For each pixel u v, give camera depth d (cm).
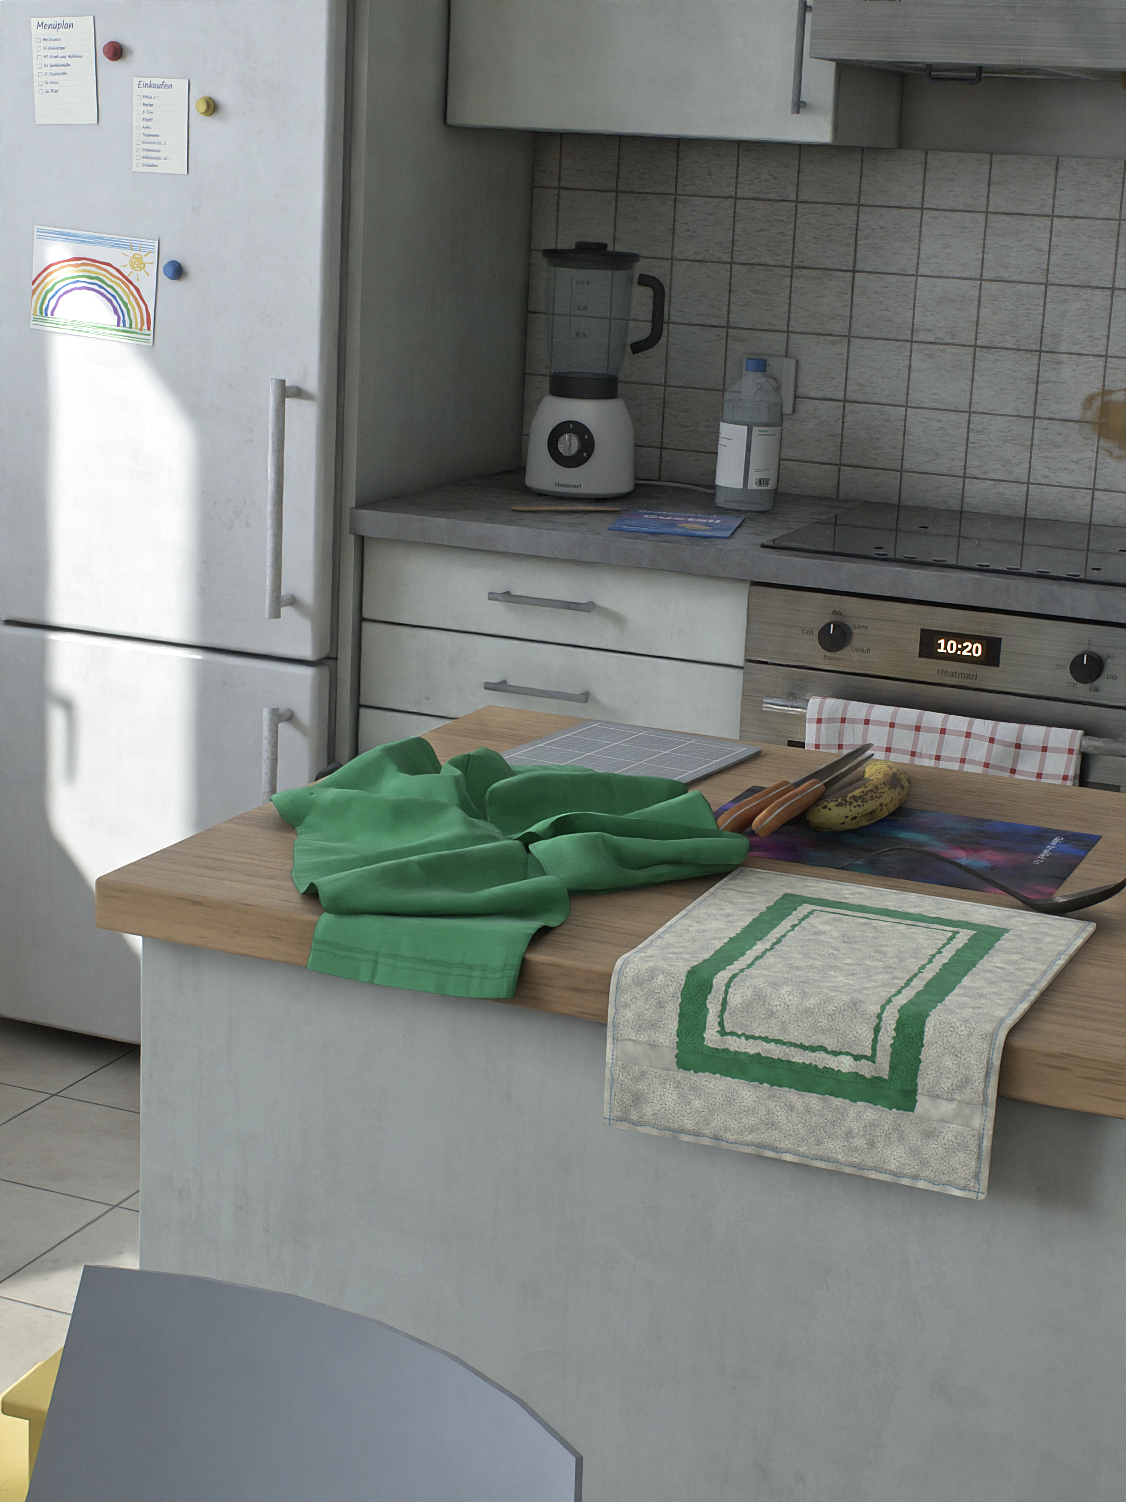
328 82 346.1
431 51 366.5
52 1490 145.4
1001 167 376.8
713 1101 162.7
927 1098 157.0
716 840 184.6
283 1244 183.1
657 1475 174.8
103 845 385.6
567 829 187.5
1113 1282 159.1
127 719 379.3
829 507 386.5
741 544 345.8
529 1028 171.6
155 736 378.0
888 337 388.6
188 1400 143.1
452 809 188.9
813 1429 169.4
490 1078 173.6
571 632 356.4
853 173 385.6
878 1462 168.0
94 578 376.6
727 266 396.2
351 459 362.1
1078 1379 161.3
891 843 198.2
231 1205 184.2
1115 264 373.2
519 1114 173.3
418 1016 174.8
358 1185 179.5
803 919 176.2
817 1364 168.3
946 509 390.8
